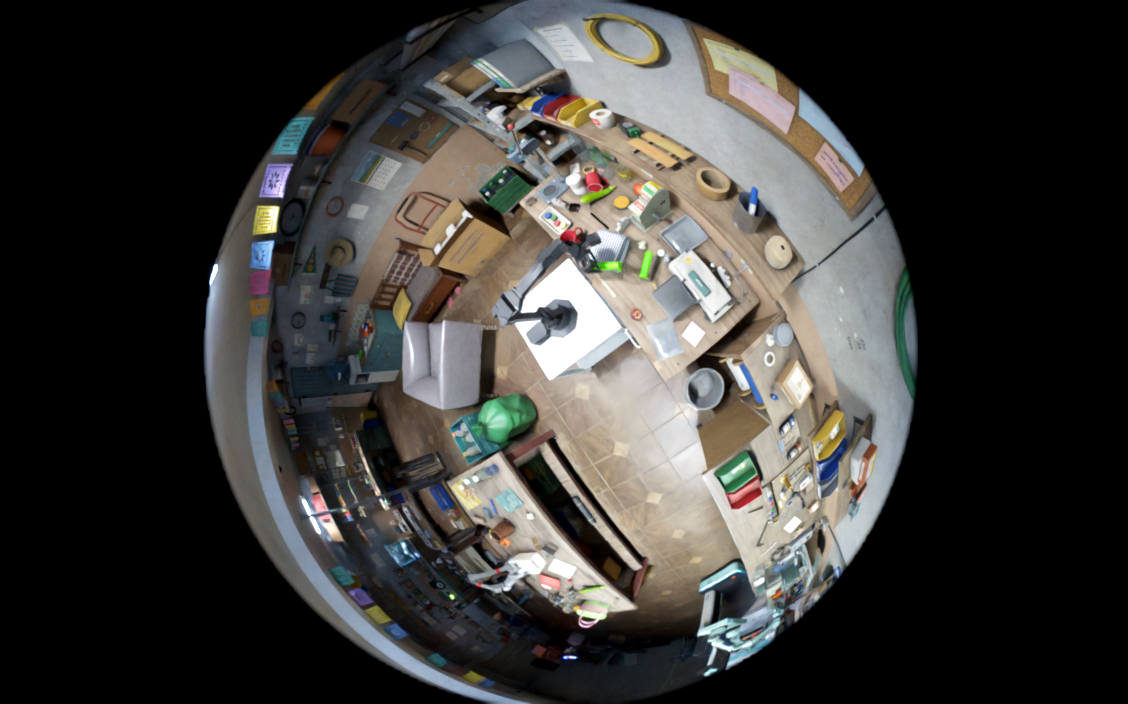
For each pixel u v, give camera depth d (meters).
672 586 1.483
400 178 1.286
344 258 1.432
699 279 0.791
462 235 1.849
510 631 1.785
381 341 2.334
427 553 2.784
